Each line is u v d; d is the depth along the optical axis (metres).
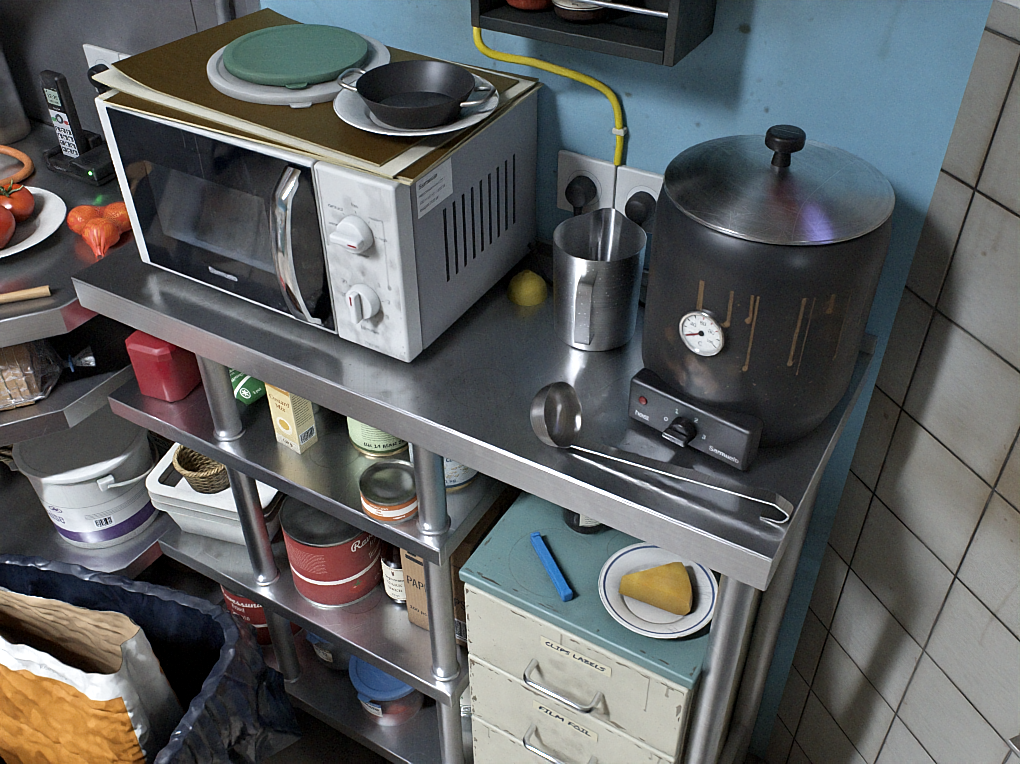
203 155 1.152
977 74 0.974
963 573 1.174
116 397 1.495
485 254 1.250
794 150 0.936
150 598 1.467
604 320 1.176
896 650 1.338
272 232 1.095
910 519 1.239
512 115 1.195
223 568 1.654
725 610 1.053
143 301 1.303
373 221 1.064
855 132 1.073
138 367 1.458
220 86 1.173
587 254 1.241
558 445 1.047
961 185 1.027
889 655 1.356
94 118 1.777
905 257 1.123
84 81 1.732
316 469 1.369
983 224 1.013
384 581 1.583
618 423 1.105
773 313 0.937
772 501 0.975
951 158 1.030
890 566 1.303
